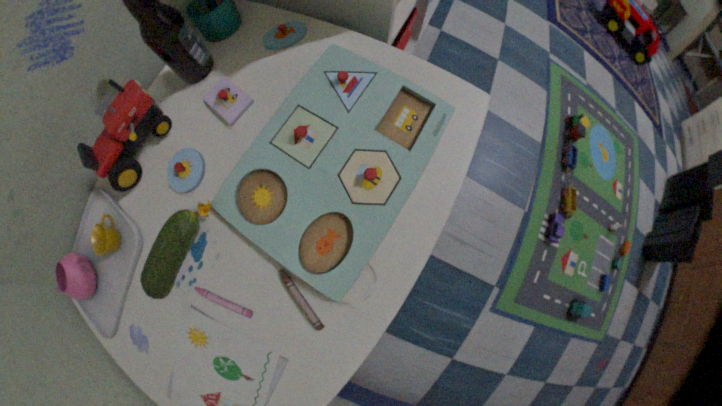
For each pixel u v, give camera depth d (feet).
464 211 2.486
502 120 2.724
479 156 2.634
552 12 3.206
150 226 1.007
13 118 0.519
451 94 1.049
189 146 1.100
